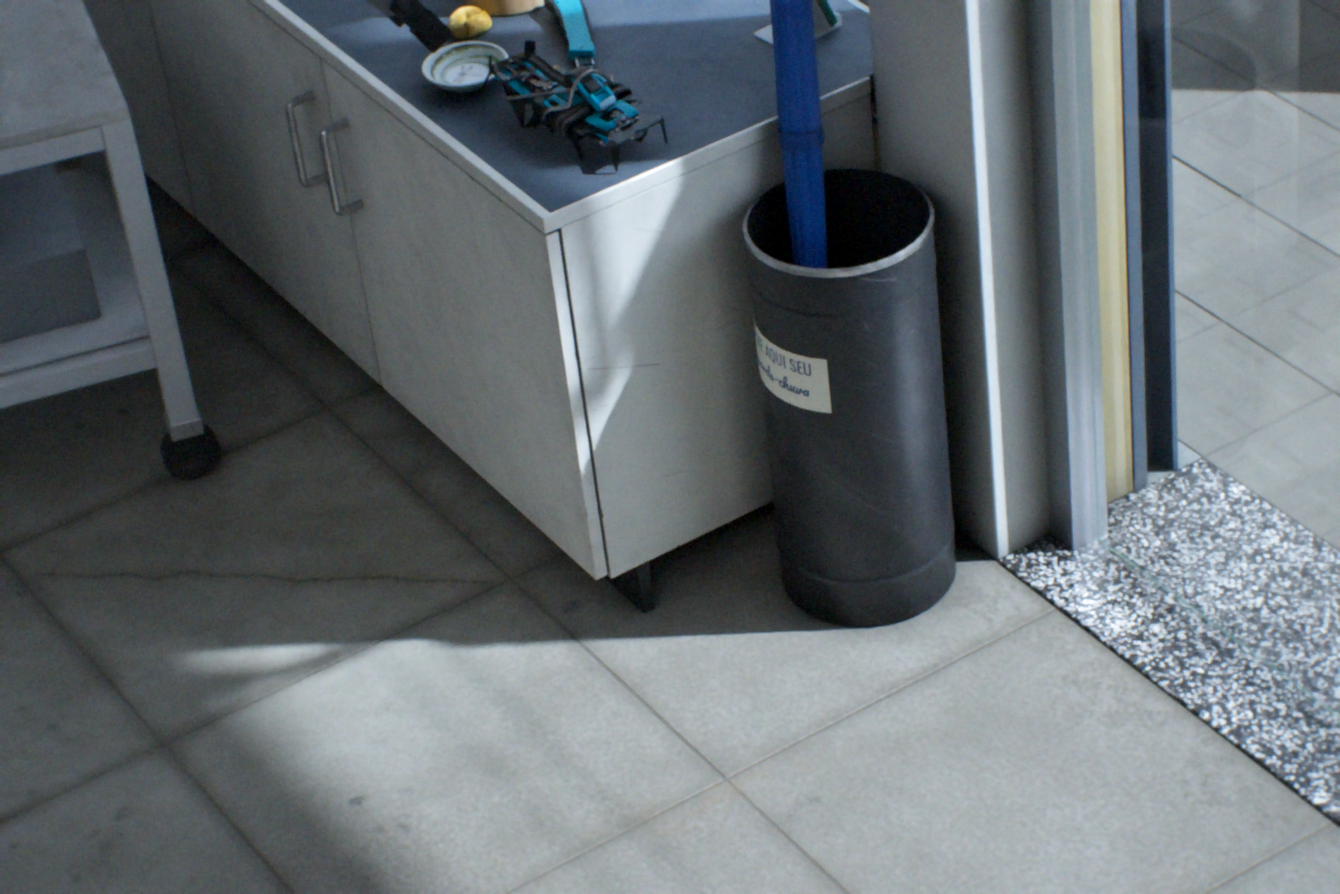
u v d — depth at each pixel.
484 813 3.713
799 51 3.663
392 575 4.065
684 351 3.808
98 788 3.811
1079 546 3.971
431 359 4.065
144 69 4.542
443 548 4.097
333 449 4.283
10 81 4.023
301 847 3.699
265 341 4.493
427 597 4.025
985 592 3.929
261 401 4.383
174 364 4.155
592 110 3.703
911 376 3.724
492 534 4.110
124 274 4.244
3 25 4.135
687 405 3.848
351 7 4.021
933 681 3.813
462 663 3.921
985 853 3.586
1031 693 3.781
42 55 4.066
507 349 3.847
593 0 3.978
